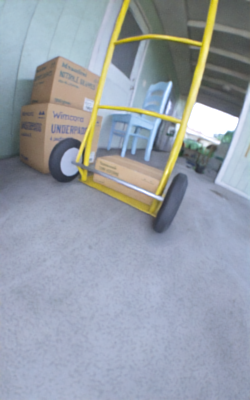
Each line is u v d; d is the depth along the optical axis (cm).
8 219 29.5
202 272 30.0
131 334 15.7
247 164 136.4
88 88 60.2
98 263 27.3
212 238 45.3
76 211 41.4
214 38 109.0
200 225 52.1
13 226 28.3
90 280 23.2
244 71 148.9
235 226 60.0
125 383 8.7
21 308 14.4
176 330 16.8
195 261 33.3
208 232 48.6
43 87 47.6
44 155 55.1
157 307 20.7
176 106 434.1
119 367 10.8
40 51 47.5
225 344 13.3
